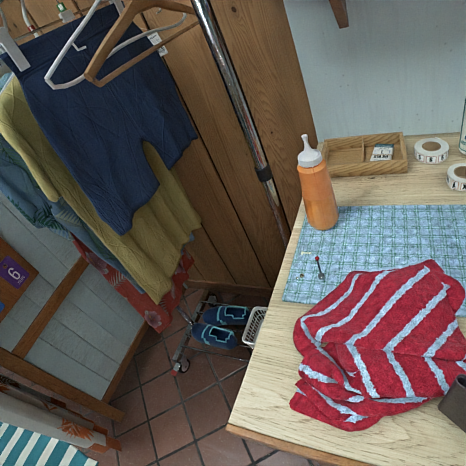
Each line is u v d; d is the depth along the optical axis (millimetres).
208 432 1241
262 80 775
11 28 881
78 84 544
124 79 638
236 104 532
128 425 1380
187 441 1240
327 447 343
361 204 613
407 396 313
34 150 561
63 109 521
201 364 1496
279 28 655
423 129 689
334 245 560
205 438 1226
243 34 694
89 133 573
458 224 486
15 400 834
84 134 566
